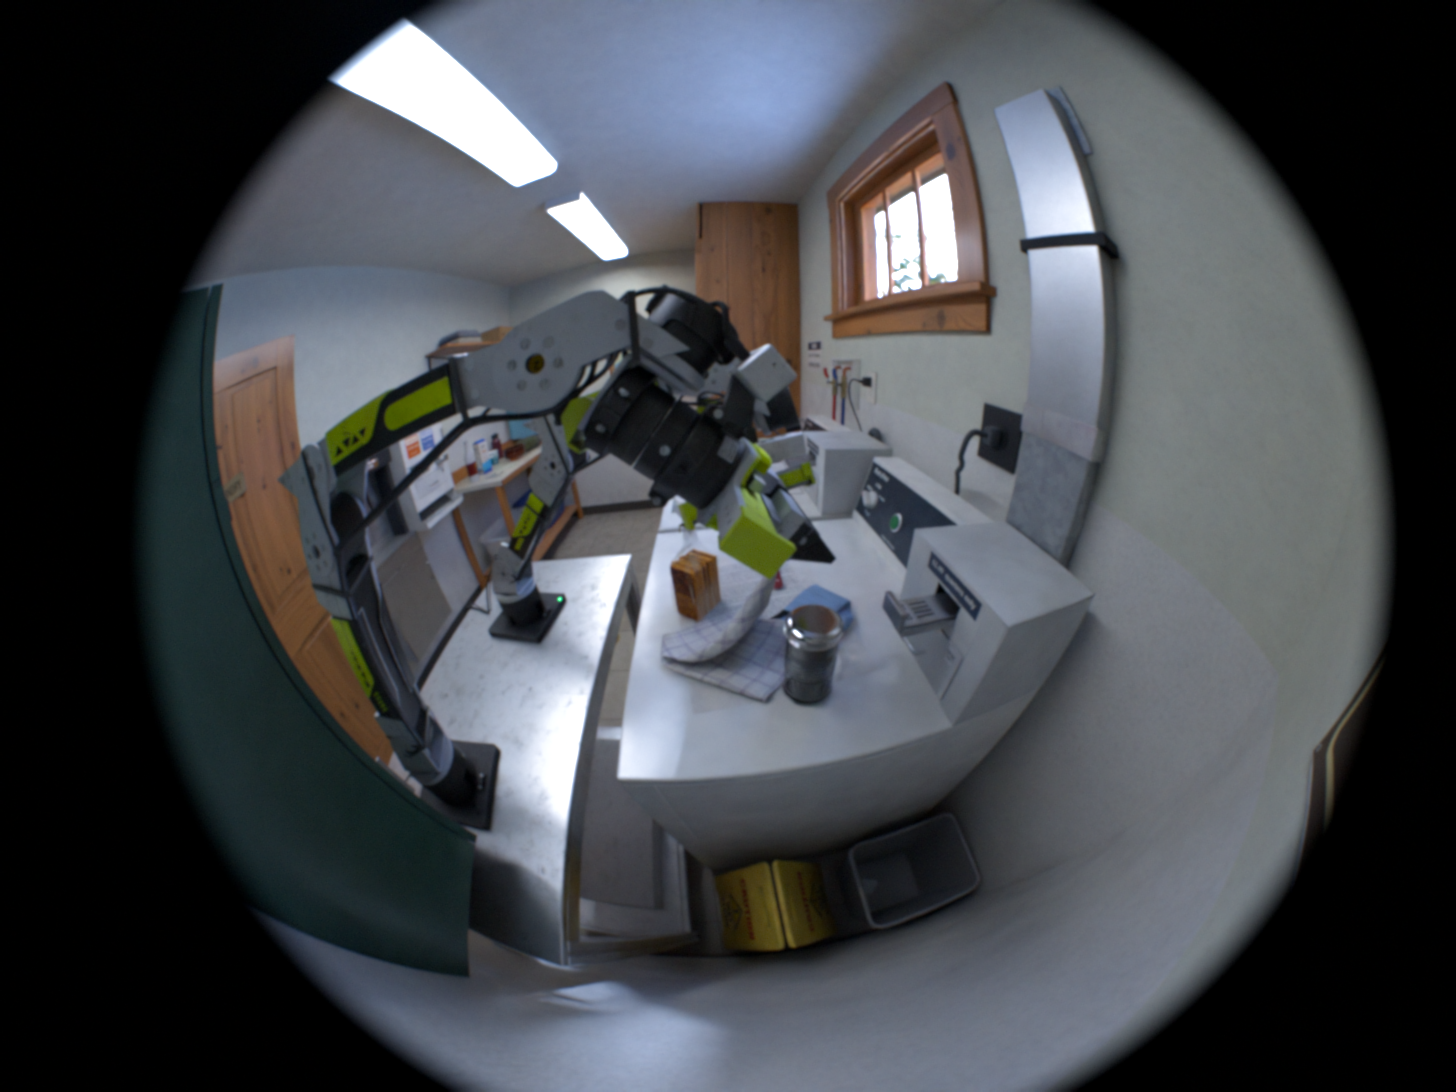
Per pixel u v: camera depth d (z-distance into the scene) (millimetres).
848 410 1378
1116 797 223
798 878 525
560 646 558
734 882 580
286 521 328
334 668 525
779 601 693
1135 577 294
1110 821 209
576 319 149
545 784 324
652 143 682
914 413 897
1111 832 193
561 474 436
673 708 471
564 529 3037
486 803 259
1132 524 298
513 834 243
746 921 445
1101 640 354
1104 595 356
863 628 617
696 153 824
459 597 1789
